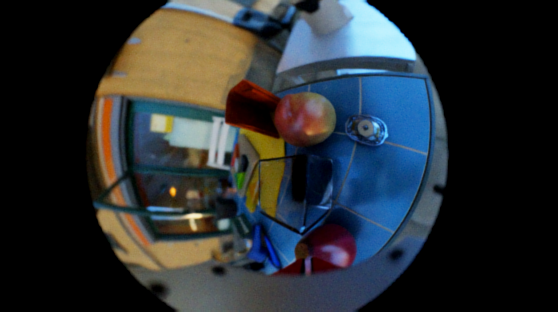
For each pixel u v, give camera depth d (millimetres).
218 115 1613
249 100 221
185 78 817
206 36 677
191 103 1254
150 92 601
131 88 394
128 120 647
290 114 108
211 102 1130
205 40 705
